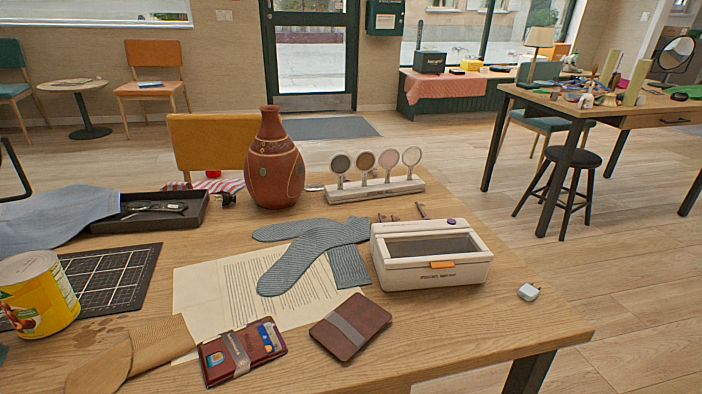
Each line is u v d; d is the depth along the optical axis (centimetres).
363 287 61.5
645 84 231.5
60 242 69.6
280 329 53.3
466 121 405.7
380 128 375.7
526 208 235.6
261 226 77.1
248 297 58.8
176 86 325.7
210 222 78.0
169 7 348.2
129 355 48.0
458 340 52.4
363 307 56.0
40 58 329.3
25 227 72.4
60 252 67.8
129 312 55.5
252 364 47.4
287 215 81.3
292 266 65.3
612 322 152.3
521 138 358.8
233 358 47.7
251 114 126.9
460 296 60.2
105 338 51.2
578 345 141.5
